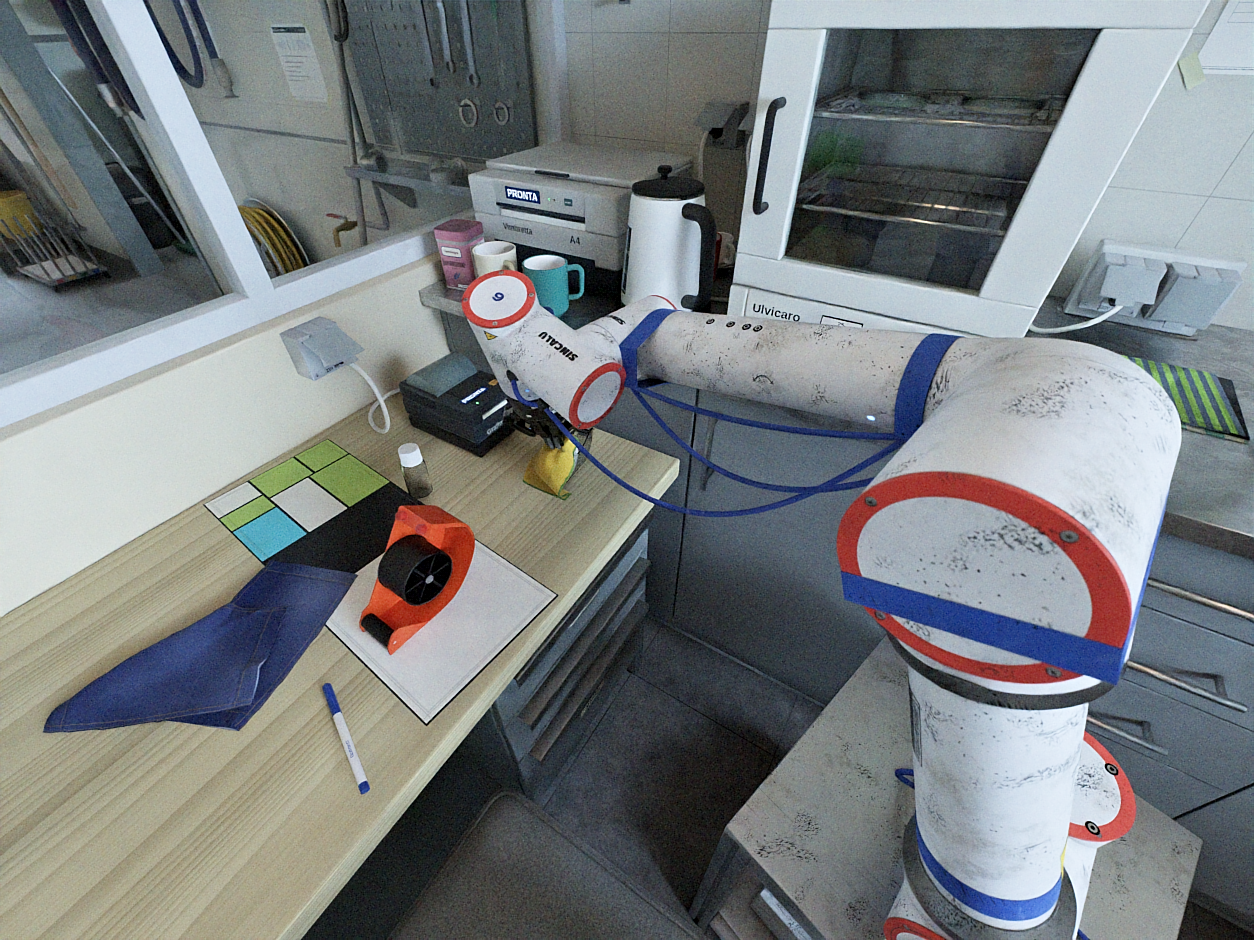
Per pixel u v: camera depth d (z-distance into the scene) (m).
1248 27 0.737
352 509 0.852
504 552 0.782
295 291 0.924
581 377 0.506
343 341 0.901
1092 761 0.495
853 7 0.575
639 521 0.869
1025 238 0.608
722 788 1.207
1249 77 0.761
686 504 1.084
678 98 1.182
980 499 0.218
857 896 0.590
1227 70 0.767
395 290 1.051
